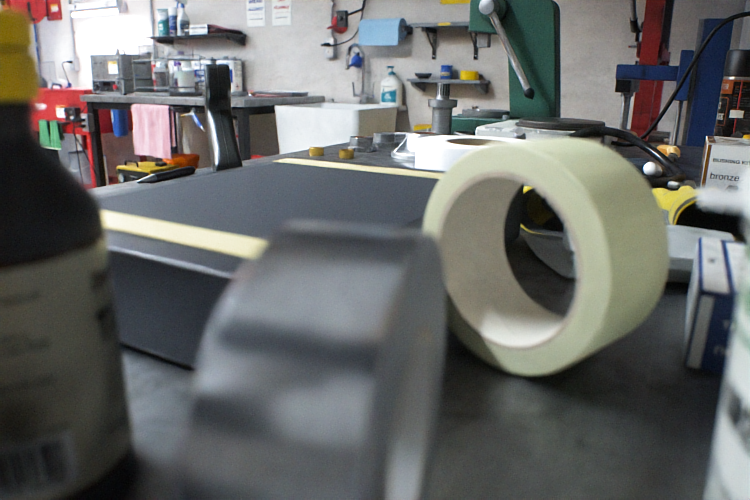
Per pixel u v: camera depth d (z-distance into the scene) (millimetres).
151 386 249
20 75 144
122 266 264
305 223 132
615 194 227
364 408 89
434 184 427
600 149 252
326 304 101
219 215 324
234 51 4002
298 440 89
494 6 1189
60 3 4771
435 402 168
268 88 3939
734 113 1051
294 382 93
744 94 1038
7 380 144
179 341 257
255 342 98
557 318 289
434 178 452
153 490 186
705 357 266
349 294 102
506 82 3151
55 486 158
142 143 3446
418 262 116
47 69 4735
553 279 391
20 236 139
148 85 3768
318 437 89
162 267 250
